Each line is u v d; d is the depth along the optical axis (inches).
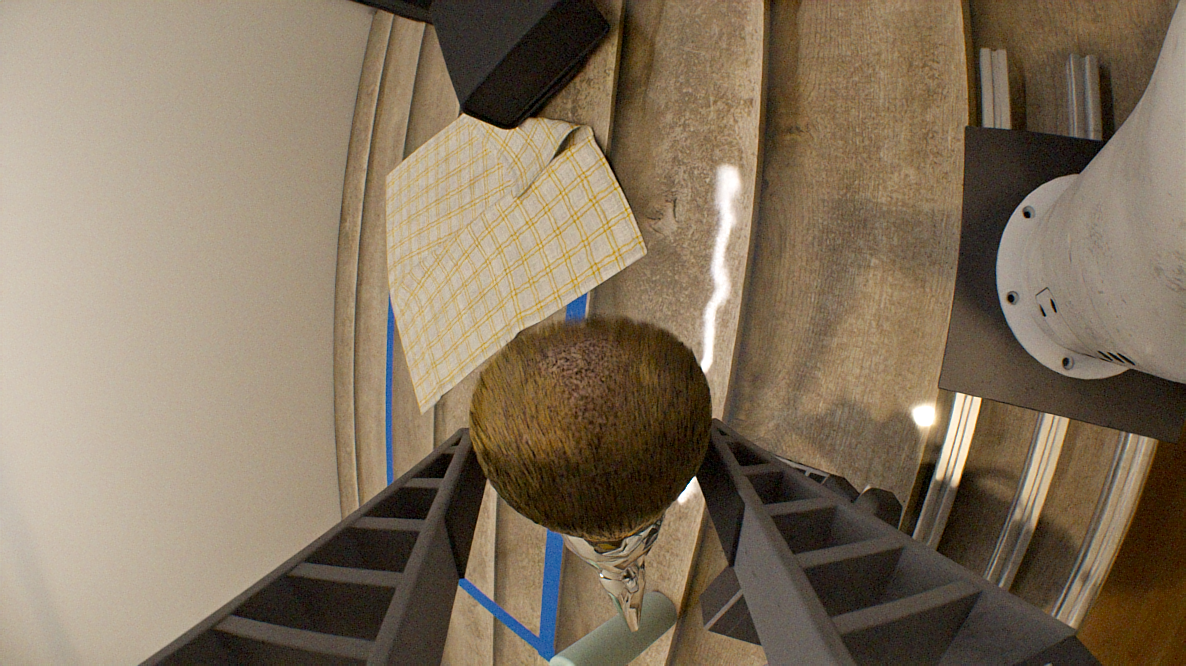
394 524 2.67
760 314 14.91
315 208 36.92
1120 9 6.28
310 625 2.26
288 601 2.13
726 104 15.09
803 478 3.04
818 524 2.75
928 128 10.85
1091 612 22.42
